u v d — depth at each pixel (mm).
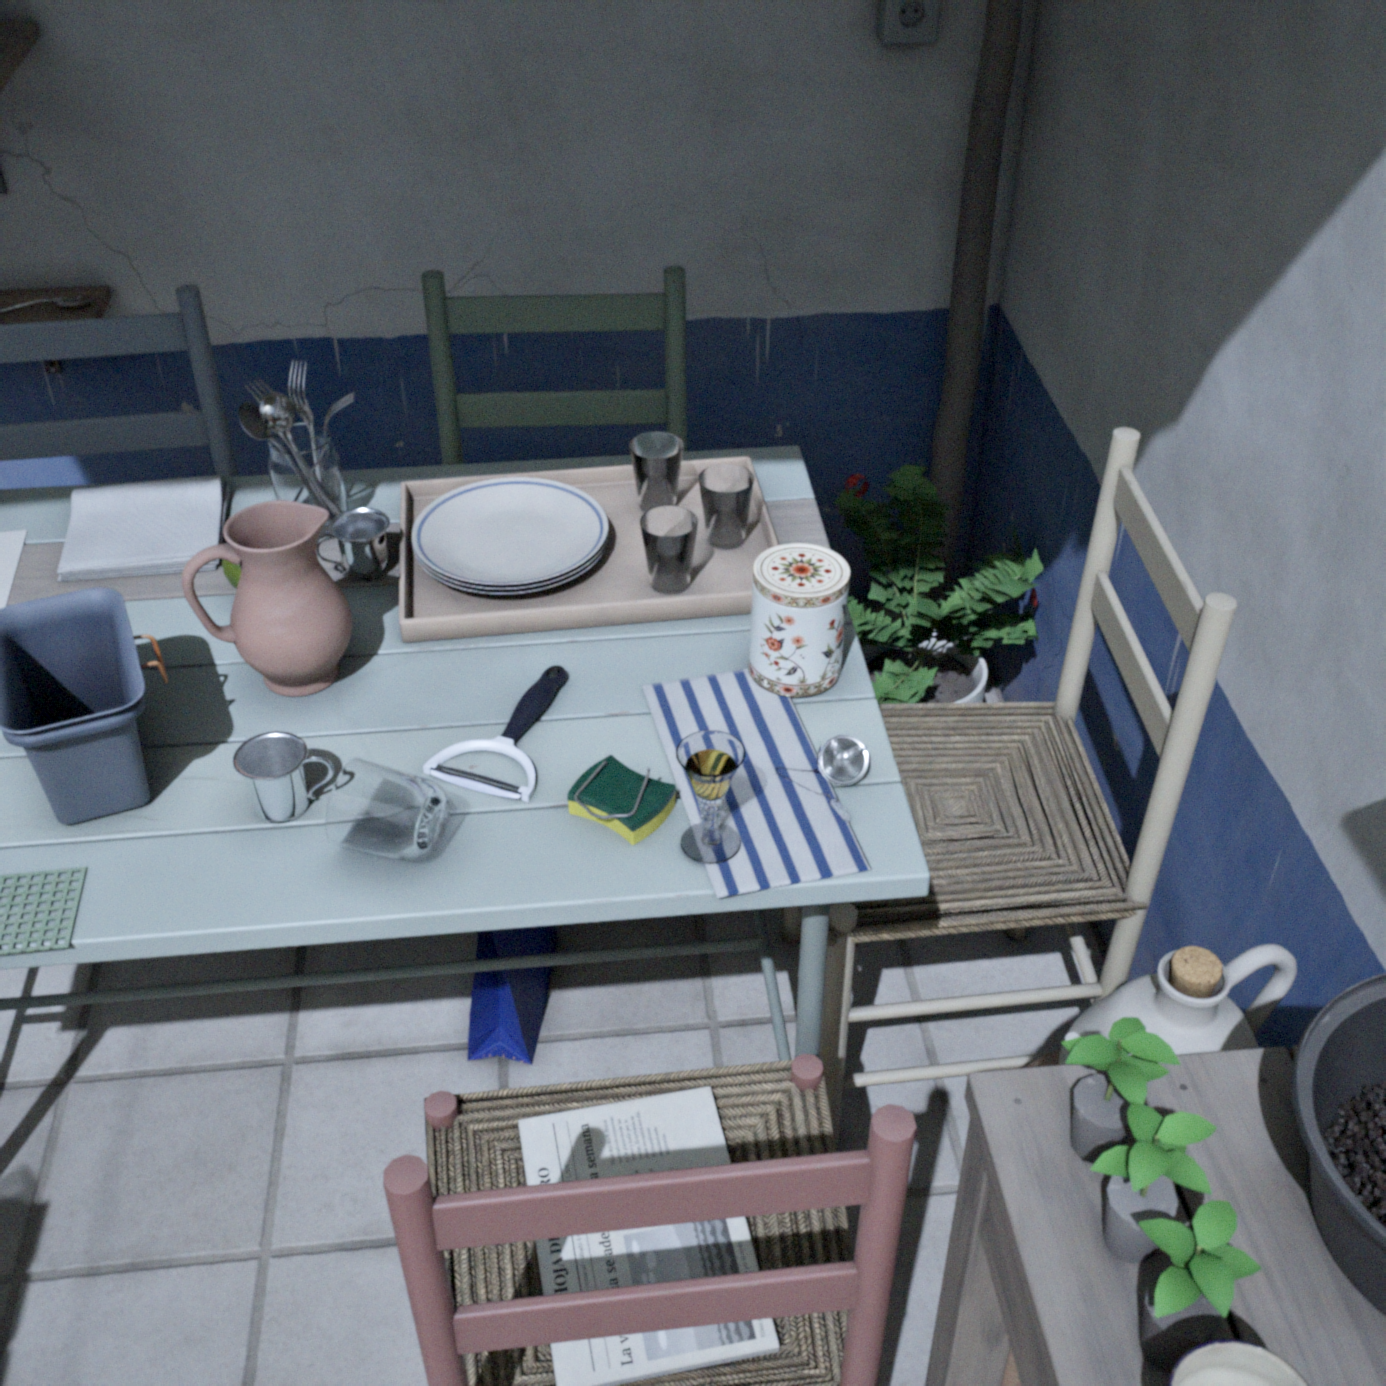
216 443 2315
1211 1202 946
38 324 2183
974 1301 1258
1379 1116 1107
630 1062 2219
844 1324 1446
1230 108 1764
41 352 2206
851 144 2510
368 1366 1877
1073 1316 1012
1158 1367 983
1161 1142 997
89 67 2325
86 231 2474
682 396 2335
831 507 2933
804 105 2464
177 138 2400
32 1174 2085
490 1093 1647
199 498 1952
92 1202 2051
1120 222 2117
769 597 1608
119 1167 2092
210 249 2511
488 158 2466
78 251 2492
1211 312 1848
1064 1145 1111
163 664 1570
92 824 1529
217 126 2395
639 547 1885
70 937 1414
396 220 2512
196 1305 1939
